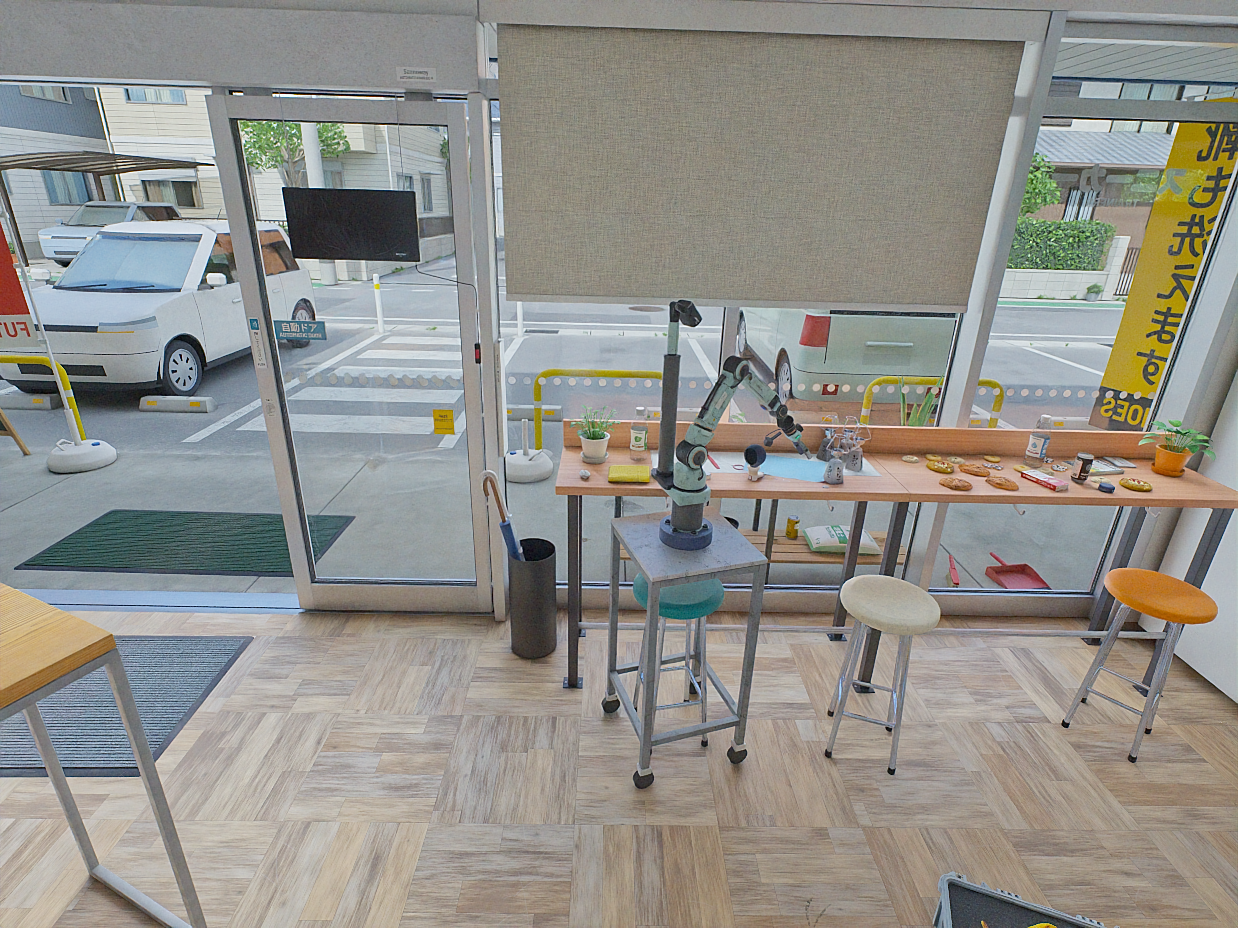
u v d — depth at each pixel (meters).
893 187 2.360
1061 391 7.197
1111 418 3.255
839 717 2.227
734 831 2.004
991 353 9.075
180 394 5.921
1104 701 2.588
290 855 1.892
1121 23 2.213
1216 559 2.592
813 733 2.388
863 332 5.387
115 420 5.437
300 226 2.355
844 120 2.279
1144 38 2.230
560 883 1.836
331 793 2.093
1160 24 2.222
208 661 2.654
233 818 1.999
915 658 2.806
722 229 2.407
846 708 2.513
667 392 1.939
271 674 2.604
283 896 1.781
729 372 1.904
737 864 1.903
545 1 2.085
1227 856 1.970
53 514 3.833
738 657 2.781
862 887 1.849
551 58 2.201
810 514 4.108
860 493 2.248
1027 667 2.771
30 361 4.644
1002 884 1.868
